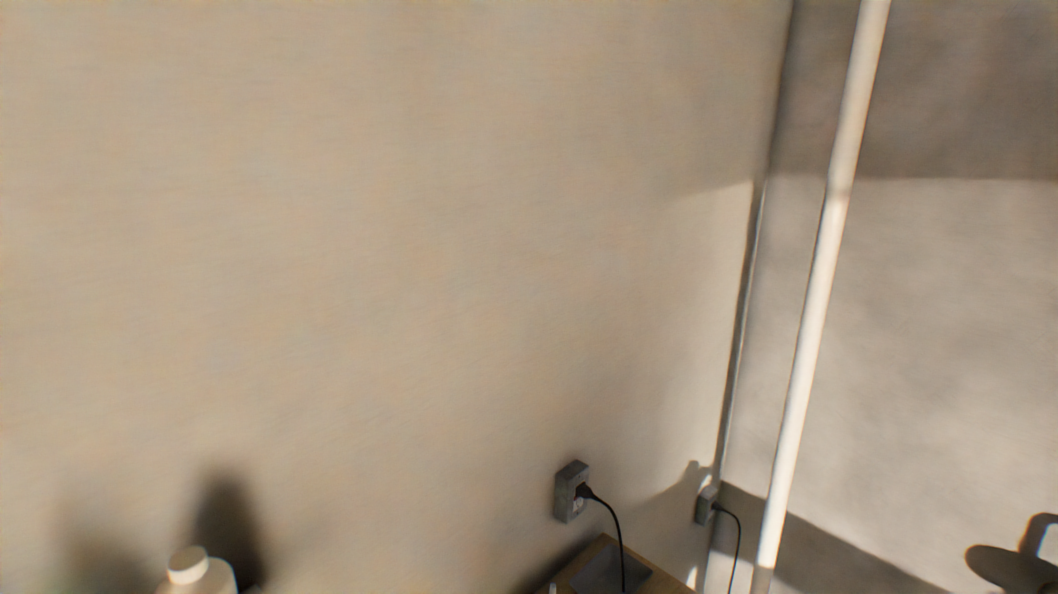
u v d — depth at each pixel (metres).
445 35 0.745
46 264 0.507
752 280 1.744
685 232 1.358
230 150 0.591
